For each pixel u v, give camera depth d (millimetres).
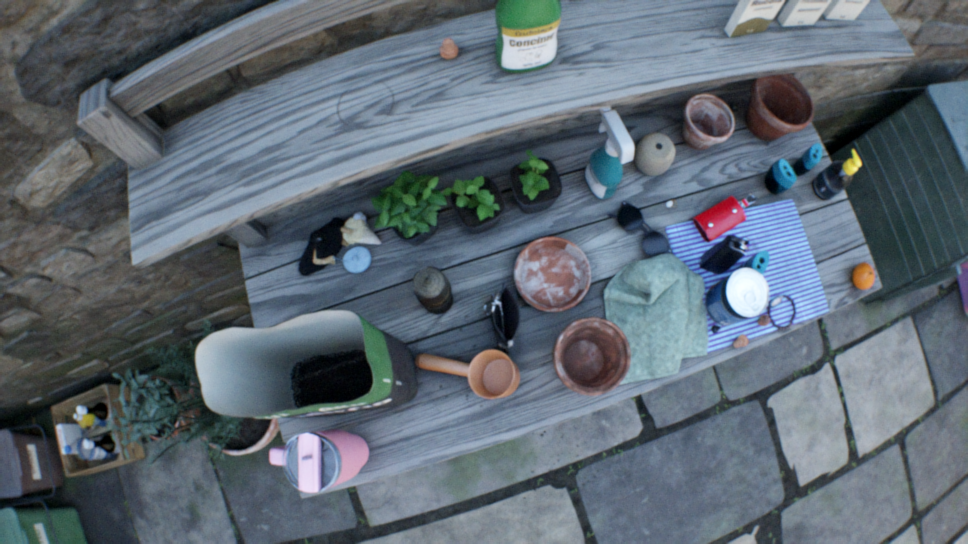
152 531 1679
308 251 979
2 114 429
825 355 1838
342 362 976
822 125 1606
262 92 641
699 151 1072
